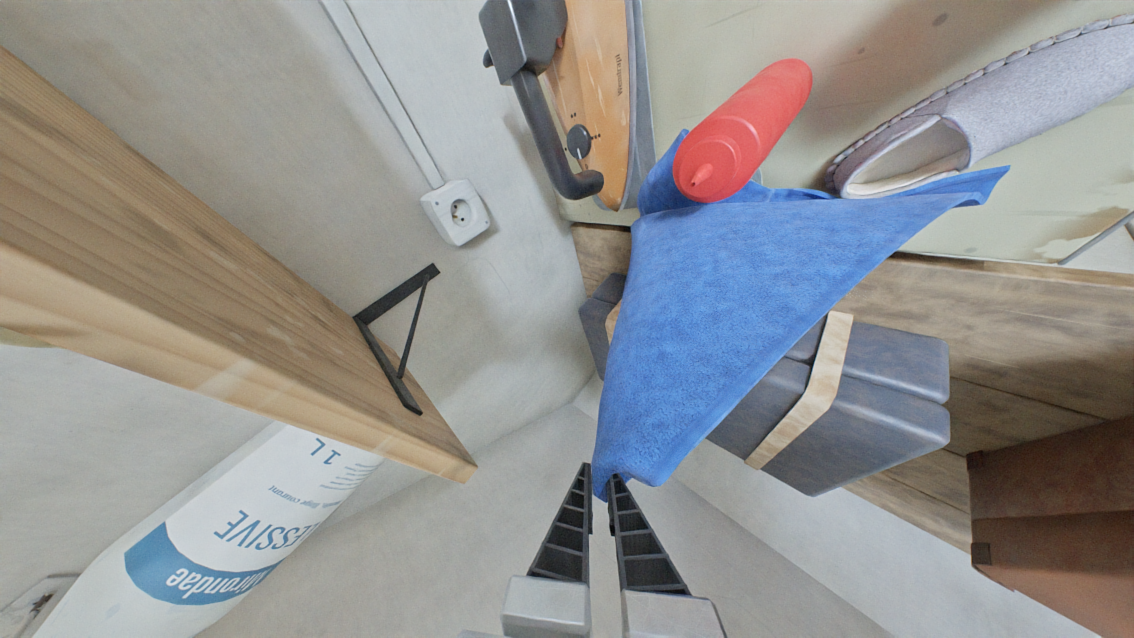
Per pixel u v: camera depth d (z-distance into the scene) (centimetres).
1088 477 23.3
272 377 9.6
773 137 16.1
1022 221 18.9
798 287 14.7
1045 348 23.5
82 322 6.5
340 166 26.4
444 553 39.1
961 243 21.4
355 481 19.0
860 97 19.8
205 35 18.8
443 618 32.5
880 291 28.5
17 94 11.2
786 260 16.2
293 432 17.0
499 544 42.0
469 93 32.8
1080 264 22.9
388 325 35.3
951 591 43.5
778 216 18.9
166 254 10.2
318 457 16.9
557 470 59.4
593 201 44.2
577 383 87.9
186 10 18.0
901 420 23.6
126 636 12.9
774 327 13.6
